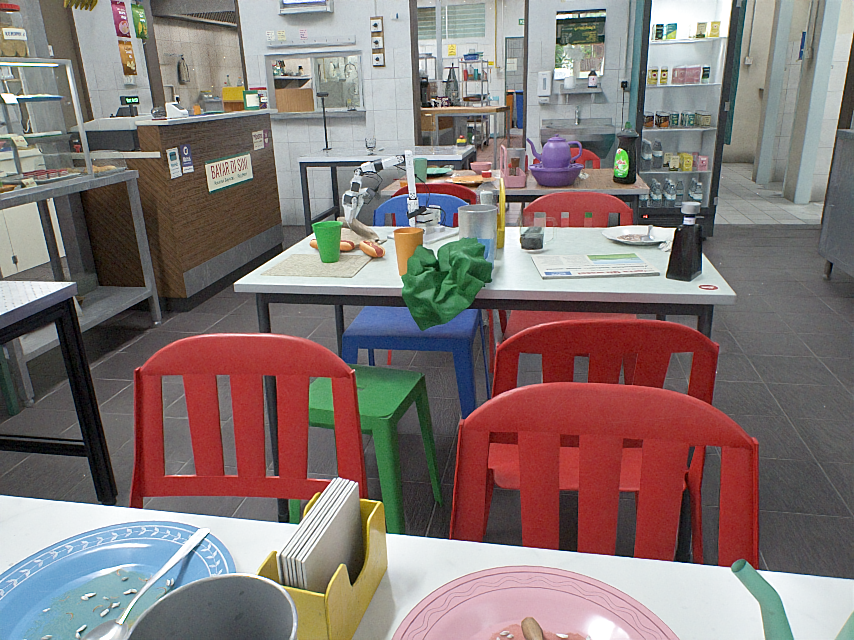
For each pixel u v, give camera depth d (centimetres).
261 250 473.4
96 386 289.5
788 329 323.1
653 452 85.4
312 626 53.4
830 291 375.8
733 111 839.9
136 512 76.5
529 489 89.3
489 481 140.4
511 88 1792.5
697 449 126.9
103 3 577.9
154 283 354.3
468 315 229.4
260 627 47.2
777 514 188.8
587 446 87.1
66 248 370.0
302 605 53.0
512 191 293.1
